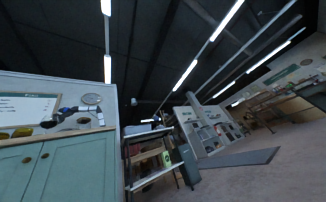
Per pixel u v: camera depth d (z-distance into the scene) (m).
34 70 2.573
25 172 0.658
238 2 2.149
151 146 1.888
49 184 0.671
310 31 4.624
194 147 3.275
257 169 1.083
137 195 1.882
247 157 1.568
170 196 1.219
